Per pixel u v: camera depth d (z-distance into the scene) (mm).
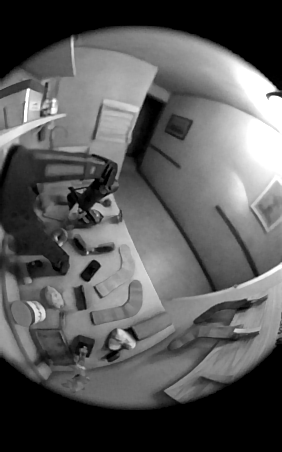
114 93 771
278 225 496
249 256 871
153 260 1500
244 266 932
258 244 768
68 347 146
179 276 1438
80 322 249
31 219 113
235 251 1092
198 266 1648
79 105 753
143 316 333
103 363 141
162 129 1906
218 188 1263
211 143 1147
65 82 385
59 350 122
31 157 71
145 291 411
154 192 2576
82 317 266
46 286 261
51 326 187
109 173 271
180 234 2003
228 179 1092
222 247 1293
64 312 252
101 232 530
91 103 796
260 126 360
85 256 430
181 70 380
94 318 276
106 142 1375
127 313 324
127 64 394
